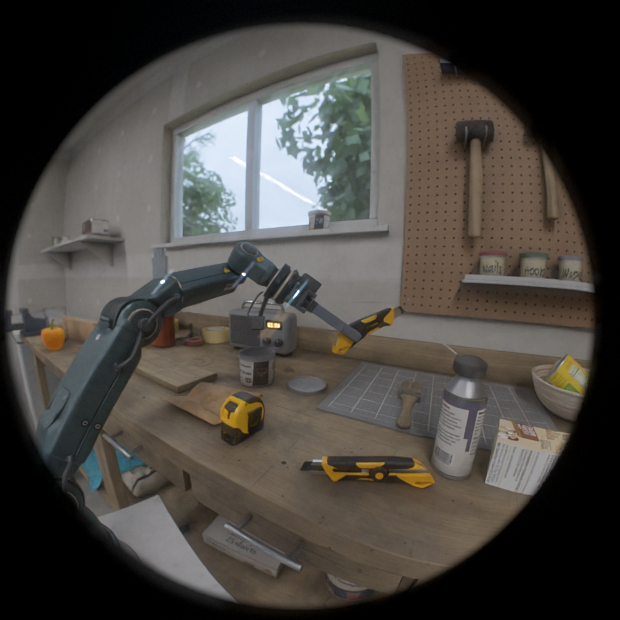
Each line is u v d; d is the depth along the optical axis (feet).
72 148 6.790
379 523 0.877
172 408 1.695
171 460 1.322
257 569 2.393
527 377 2.119
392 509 0.940
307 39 2.775
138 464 3.505
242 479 1.100
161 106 4.274
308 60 2.843
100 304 6.177
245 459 1.236
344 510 0.944
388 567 0.761
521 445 0.942
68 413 0.739
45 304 7.049
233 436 1.327
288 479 1.113
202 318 4.119
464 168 2.182
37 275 6.740
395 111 2.459
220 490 1.141
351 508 0.953
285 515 0.958
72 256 6.964
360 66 2.749
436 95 2.178
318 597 2.062
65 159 6.809
